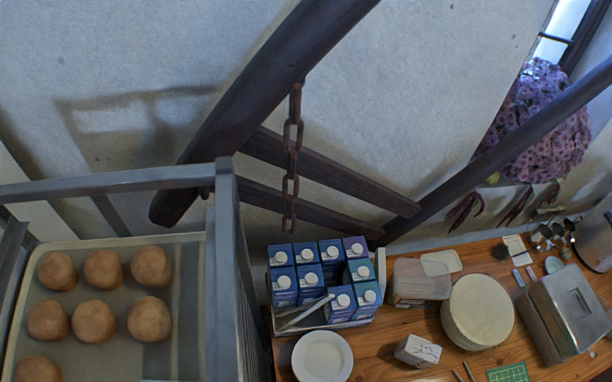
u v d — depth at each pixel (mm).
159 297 459
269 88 448
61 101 569
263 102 466
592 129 1058
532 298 958
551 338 870
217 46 568
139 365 389
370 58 651
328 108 744
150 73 578
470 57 674
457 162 1006
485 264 1148
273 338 926
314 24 378
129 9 464
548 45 1182
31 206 663
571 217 1650
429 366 896
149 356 400
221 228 365
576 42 966
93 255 428
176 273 489
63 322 380
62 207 832
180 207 635
